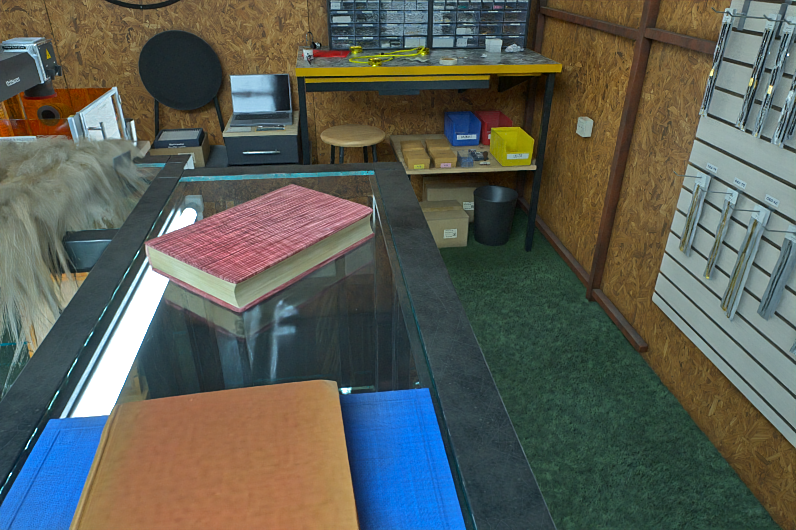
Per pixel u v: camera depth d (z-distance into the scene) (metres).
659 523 1.567
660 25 1.977
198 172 0.807
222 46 2.869
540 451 1.788
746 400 1.665
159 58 2.796
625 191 2.270
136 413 0.350
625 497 1.642
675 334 1.992
